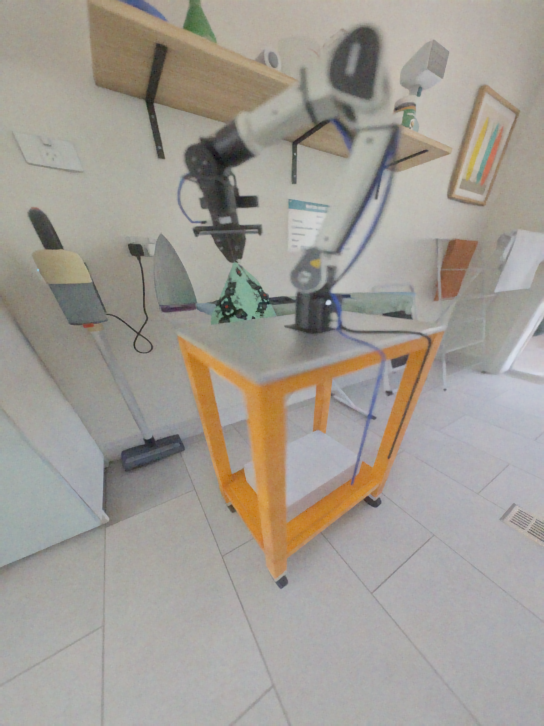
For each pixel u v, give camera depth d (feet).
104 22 1.476
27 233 2.158
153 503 2.962
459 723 1.493
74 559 2.390
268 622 1.938
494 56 3.711
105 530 2.657
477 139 4.218
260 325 1.704
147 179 2.389
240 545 2.490
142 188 2.401
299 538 2.022
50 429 2.232
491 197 5.331
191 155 1.290
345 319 1.871
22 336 2.403
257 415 0.997
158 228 2.615
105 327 2.797
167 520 2.755
